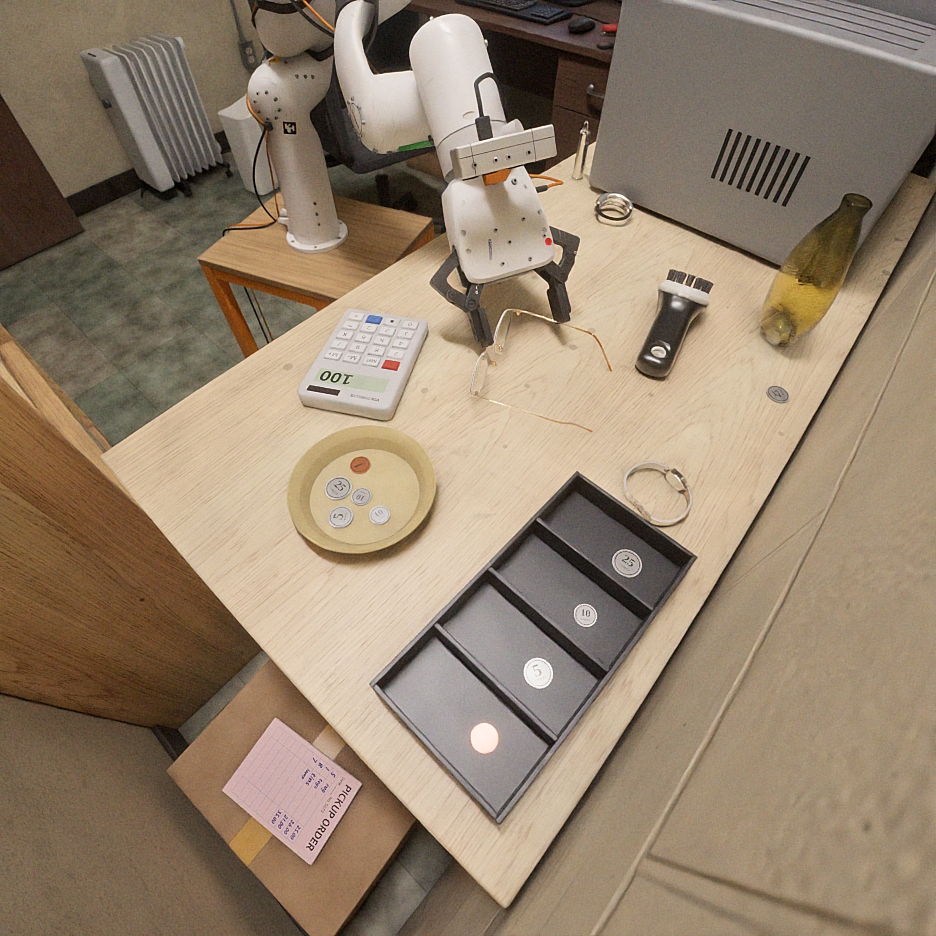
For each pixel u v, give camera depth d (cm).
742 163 59.0
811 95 50.1
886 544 17.0
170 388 166.9
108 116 216.8
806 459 41.7
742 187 60.7
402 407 50.8
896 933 7.1
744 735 17.5
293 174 86.8
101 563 68.2
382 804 82.5
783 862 10.8
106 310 190.0
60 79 195.9
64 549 62.3
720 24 51.3
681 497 45.1
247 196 237.2
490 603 39.2
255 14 68.1
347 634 38.2
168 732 103.3
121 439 154.8
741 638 25.8
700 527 43.4
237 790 82.2
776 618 22.8
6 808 51.0
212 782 83.8
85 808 62.8
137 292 196.1
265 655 118.8
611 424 49.8
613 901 17.6
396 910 92.0
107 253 211.8
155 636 85.9
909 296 44.1
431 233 108.0
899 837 8.4
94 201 230.9
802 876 10.0
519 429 49.3
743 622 27.4
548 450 47.9
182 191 240.9
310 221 94.5
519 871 30.0
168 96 208.0
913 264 54.3
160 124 212.9
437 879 94.9
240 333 113.6
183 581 83.8
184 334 181.9
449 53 43.8
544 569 40.8
